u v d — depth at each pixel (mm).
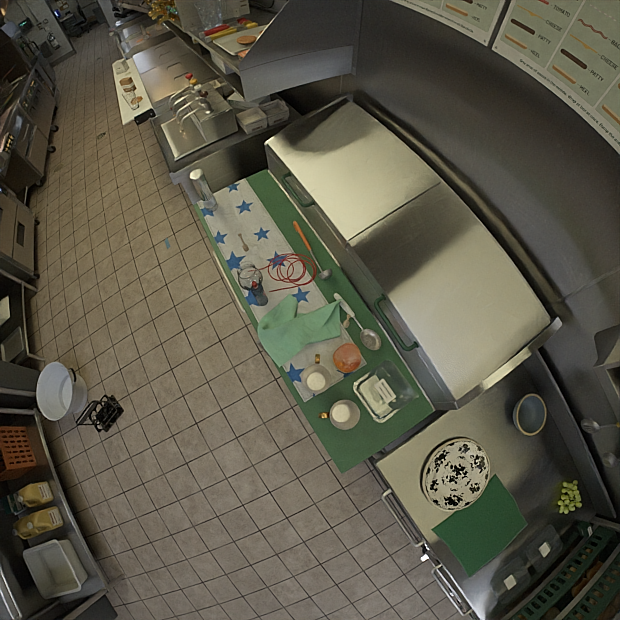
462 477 791
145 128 2688
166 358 1834
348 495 1561
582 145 409
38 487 1172
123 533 1401
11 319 1665
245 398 1759
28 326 1893
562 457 790
